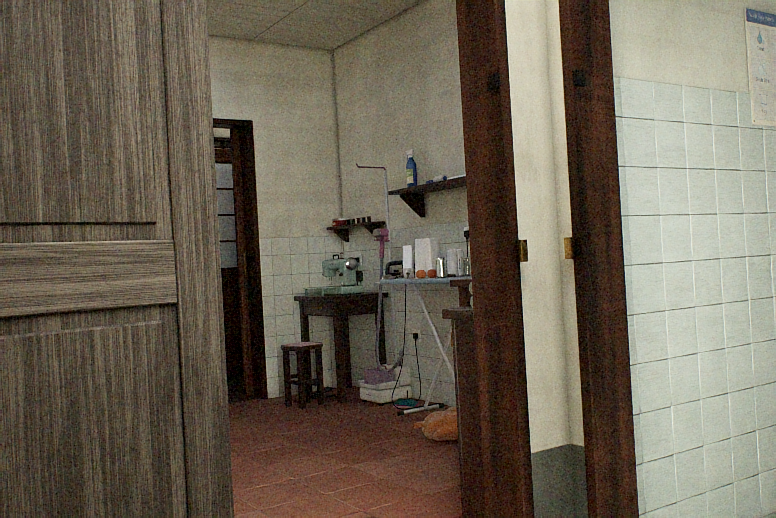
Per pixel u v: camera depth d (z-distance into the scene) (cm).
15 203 128.8
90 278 136.6
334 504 310.8
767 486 271.5
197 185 152.0
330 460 381.2
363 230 587.4
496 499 217.5
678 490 244.6
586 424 213.0
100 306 137.7
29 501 128.2
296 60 597.0
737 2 273.4
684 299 249.9
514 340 208.6
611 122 219.7
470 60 218.8
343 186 610.0
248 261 582.2
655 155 244.6
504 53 210.3
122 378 140.1
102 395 137.4
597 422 212.0
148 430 143.1
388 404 522.5
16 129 129.4
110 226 140.3
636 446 234.5
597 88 217.0
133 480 140.7
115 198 140.7
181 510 147.4
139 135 144.4
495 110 210.8
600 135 217.0
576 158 211.9
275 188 583.2
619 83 236.4
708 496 252.9
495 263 213.5
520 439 208.4
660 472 240.2
